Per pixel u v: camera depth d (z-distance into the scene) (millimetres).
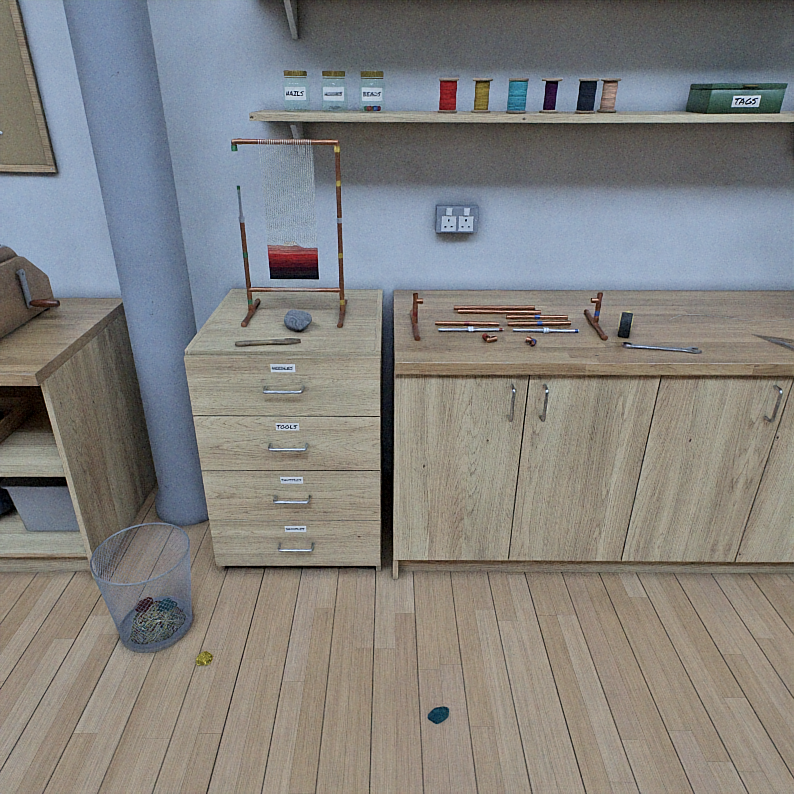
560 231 2242
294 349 1802
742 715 1689
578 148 2118
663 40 1979
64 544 2106
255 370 1800
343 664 1820
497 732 1636
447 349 1809
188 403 2209
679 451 1881
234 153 2121
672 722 1667
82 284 2323
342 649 1868
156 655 1847
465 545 2040
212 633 1920
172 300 2042
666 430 1848
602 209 2208
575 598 2059
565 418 1829
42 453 2027
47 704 1705
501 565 2156
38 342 1942
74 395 1953
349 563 2123
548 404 1808
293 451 1879
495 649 1872
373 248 2266
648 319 2047
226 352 1796
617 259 2288
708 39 1979
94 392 2085
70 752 1585
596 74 2020
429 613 1996
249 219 2219
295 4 1903
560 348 1820
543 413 1779
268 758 1570
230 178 2157
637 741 1618
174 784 1513
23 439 2105
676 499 1960
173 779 1524
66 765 1555
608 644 1893
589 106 1903
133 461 2403
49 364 1811
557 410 1817
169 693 1734
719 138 2108
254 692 1737
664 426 1842
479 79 1885
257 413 1863
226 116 2070
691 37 1976
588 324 2003
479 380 1773
